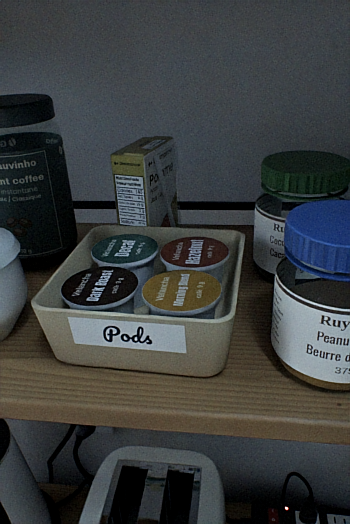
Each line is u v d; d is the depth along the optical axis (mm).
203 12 431
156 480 535
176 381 282
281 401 264
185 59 453
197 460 557
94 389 279
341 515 647
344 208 264
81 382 285
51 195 388
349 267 227
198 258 323
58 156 386
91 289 293
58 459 780
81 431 671
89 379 287
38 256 403
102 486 532
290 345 264
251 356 300
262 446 697
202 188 514
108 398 272
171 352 271
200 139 488
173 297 280
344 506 737
